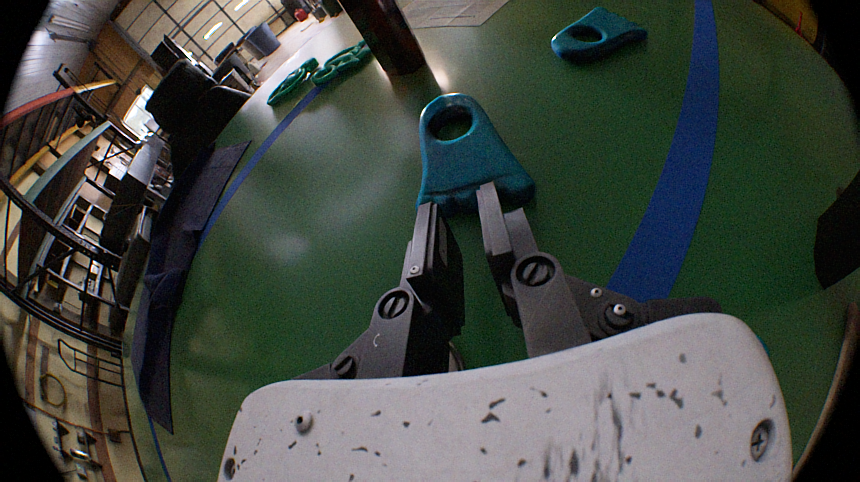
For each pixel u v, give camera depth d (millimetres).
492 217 77
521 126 172
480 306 134
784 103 73
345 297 167
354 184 208
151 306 250
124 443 656
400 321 64
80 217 1429
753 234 80
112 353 622
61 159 724
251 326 190
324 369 69
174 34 3392
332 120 269
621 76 158
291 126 309
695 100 124
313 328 166
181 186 427
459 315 85
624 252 116
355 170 215
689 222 104
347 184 211
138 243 741
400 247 167
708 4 149
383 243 173
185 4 3114
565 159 150
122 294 696
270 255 215
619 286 110
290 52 3436
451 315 83
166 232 394
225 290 226
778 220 70
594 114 154
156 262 343
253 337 184
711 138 111
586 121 154
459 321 84
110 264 1069
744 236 84
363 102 261
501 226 72
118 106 3093
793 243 58
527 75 192
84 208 1746
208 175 394
